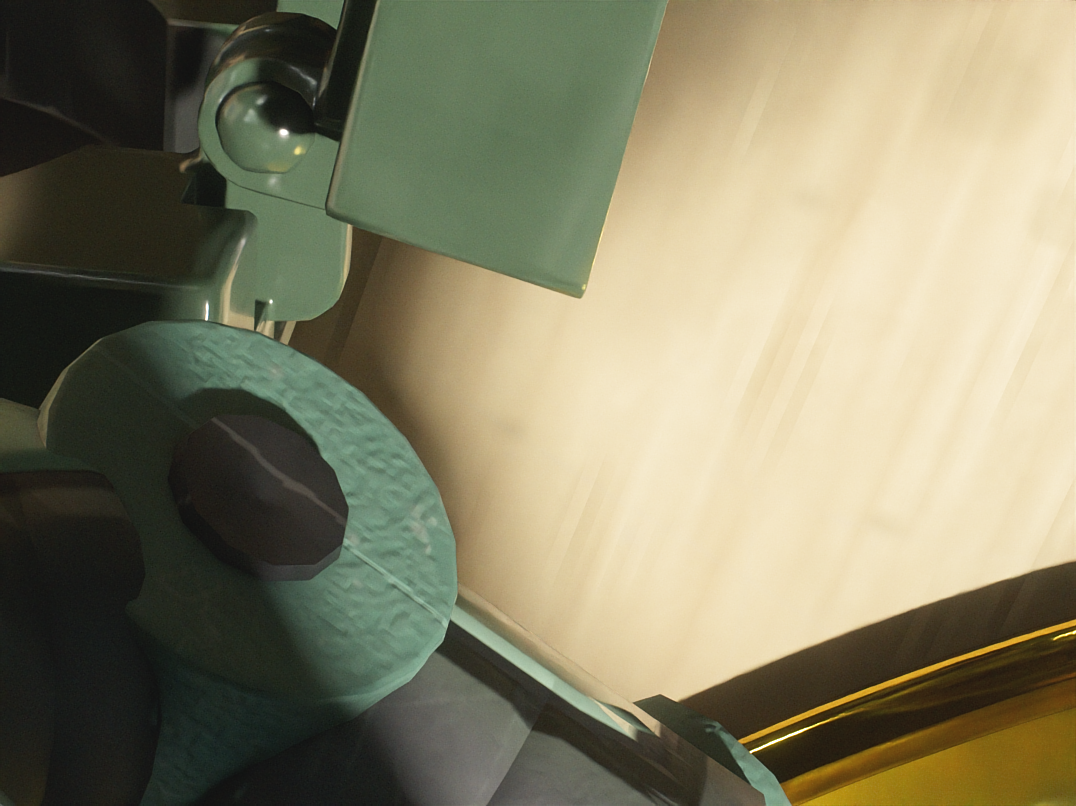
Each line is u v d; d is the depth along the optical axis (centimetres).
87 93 17.5
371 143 12.8
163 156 14.5
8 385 13.3
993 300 18.8
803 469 19.3
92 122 17.5
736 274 18.8
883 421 19.2
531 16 12.5
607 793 7.8
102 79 17.4
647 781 7.9
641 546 19.6
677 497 19.4
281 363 8.0
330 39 14.1
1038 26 18.0
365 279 18.9
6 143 17.3
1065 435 19.1
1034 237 18.6
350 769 7.5
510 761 7.7
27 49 17.7
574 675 8.1
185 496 7.5
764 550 19.6
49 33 17.6
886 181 18.5
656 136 18.4
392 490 8.0
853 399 19.1
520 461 19.4
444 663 7.7
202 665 7.2
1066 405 19.1
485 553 19.6
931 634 19.8
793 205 18.6
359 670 7.5
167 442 7.6
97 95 17.4
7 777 7.0
